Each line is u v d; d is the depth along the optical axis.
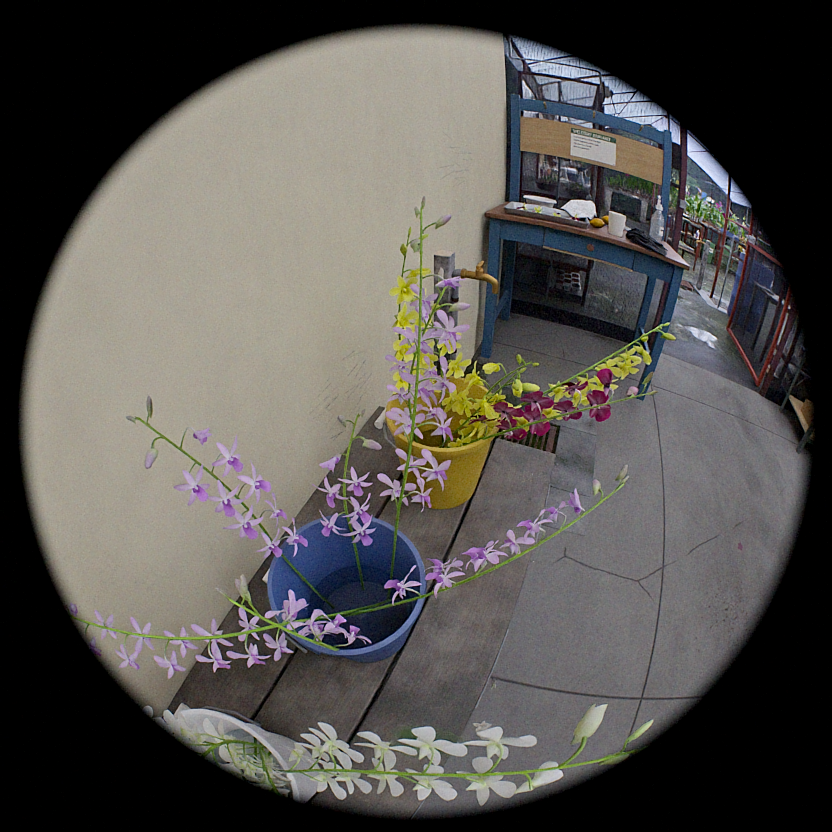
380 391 0.924
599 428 1.420
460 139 0.916
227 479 0.489
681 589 0.844
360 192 0.583
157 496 0.363
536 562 1.003
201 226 0.319
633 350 0.523
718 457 1.247
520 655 0.789
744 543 0.898
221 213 0.338
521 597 0.922
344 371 0.737
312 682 0.441
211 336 0.399
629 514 1.096
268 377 0.528
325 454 0.750
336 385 0.723
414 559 0.424
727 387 1.657
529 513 0.681
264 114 0.307
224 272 0.383
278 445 0.593
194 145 0.246
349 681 0.447
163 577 0.377
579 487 1.199
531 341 1.938
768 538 0.874
